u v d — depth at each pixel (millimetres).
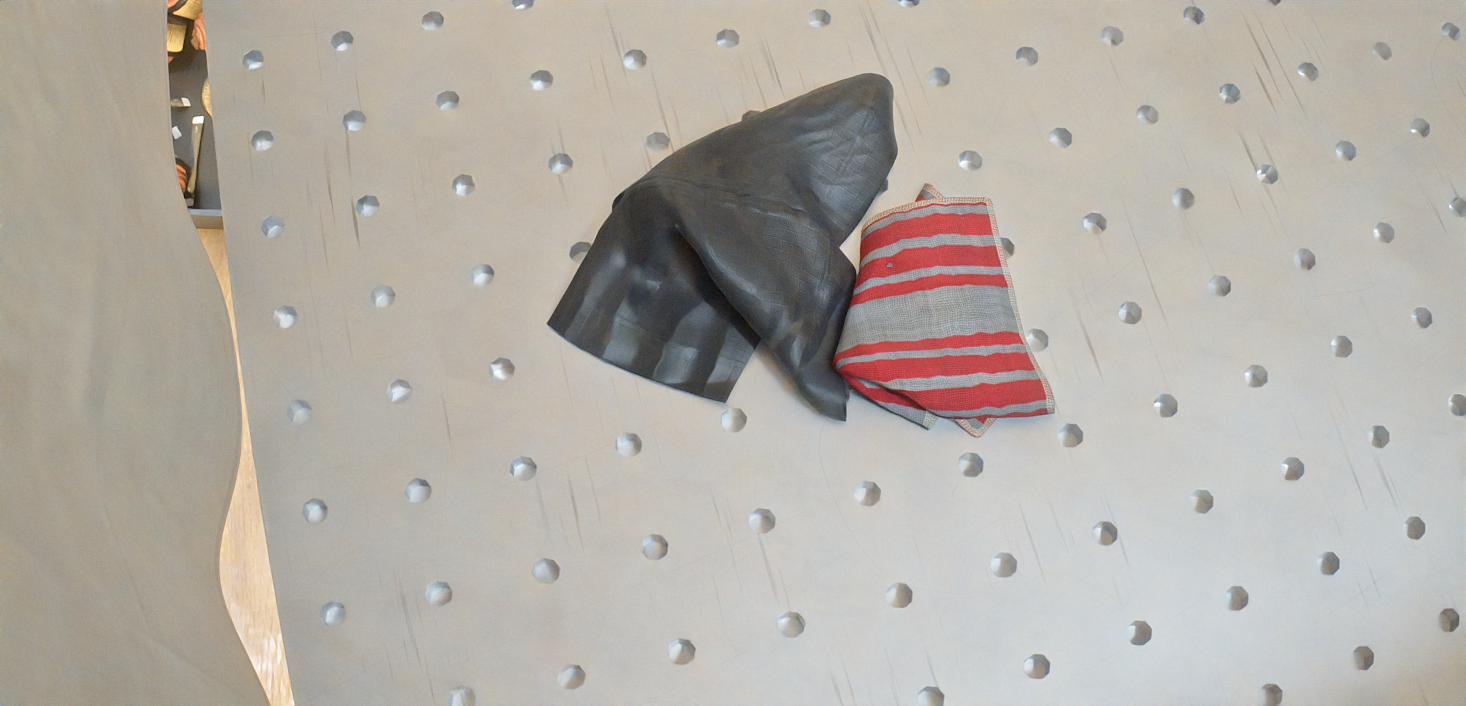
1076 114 841
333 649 686
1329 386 750
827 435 745
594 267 785
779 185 781
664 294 785
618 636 691
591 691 676
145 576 560
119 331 589
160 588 575
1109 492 725
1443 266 784
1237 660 674
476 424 749
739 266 756
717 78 857
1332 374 754
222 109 848
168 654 535
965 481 731
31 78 532
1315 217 803
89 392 560
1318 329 768
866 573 707
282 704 1377
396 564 710
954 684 675
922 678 677
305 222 810
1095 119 839
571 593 703
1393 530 705
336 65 863
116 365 586
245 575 1449
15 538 421
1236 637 681
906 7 895
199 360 691
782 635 691
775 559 711
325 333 776
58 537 466
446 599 712
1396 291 777
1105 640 684
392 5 885
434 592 714
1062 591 698
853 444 742
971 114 842
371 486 731
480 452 741
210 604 660
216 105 850
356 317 781
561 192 820
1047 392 742
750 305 751
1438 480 718
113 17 755
